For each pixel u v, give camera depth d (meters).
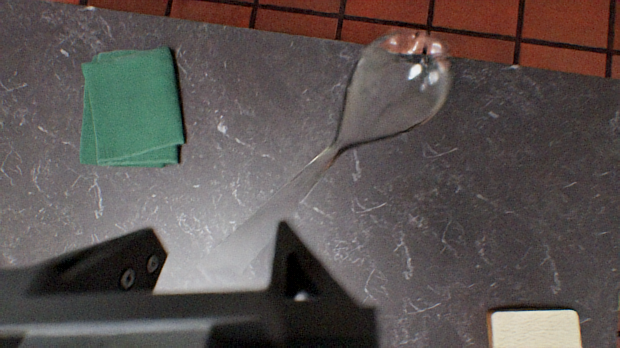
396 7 1.334
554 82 0.468
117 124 0.463
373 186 0.459
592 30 1.304
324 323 0.087
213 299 0.068
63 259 0.099
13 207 0.468
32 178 0.472
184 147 0.471
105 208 0.465
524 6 1.322
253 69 0.481
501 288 0.440
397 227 0.452
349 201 0.458
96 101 0.462
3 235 0.464
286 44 0.484
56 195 0.469
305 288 0.116
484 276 0.443
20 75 0.489
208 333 0.065
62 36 0.494
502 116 0.465
